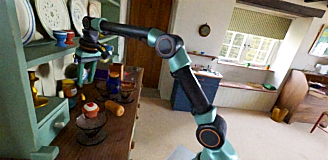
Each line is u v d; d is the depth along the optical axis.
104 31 0.473
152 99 2.849
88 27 0.478
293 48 2.843
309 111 2.755
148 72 3.192
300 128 2.769
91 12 1.145
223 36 2.554
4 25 0.327
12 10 0.327
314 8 2.487
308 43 2.728
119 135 0.642
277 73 3.117
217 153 0.365
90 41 0.503
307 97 2.626
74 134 0.605
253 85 2.967
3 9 0.315
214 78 2.393
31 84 0.527
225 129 0.375
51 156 0.473
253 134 2.327
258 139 2.227
